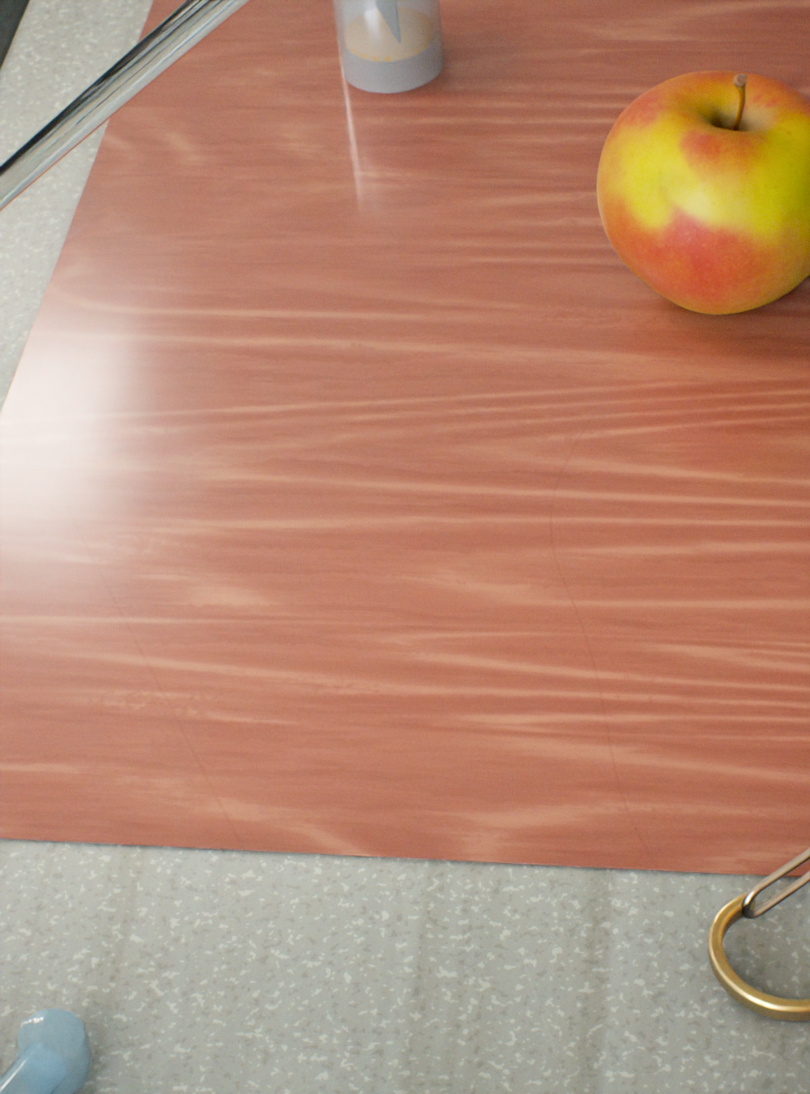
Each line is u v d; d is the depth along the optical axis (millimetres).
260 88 854
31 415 754
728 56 844
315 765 656
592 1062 591
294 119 841
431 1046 597
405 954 615
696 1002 599
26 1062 604
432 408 742
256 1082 595
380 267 786
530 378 747
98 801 654
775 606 679
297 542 710
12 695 680
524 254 785
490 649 677
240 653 684
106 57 875
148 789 655
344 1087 592
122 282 792
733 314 758
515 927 618
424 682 671
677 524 702
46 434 748
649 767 646
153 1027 607
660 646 673
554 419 734
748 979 602
